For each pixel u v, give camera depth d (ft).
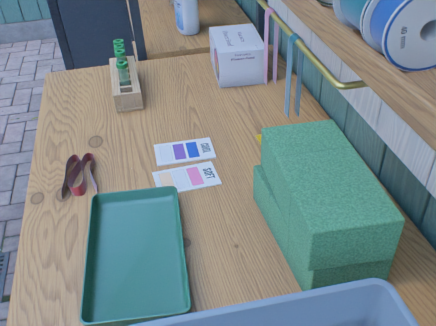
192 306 2.136
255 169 2.514
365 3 1.721
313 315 1.652
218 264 2.321
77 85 3.916
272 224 2.406
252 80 3.722
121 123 3.407
